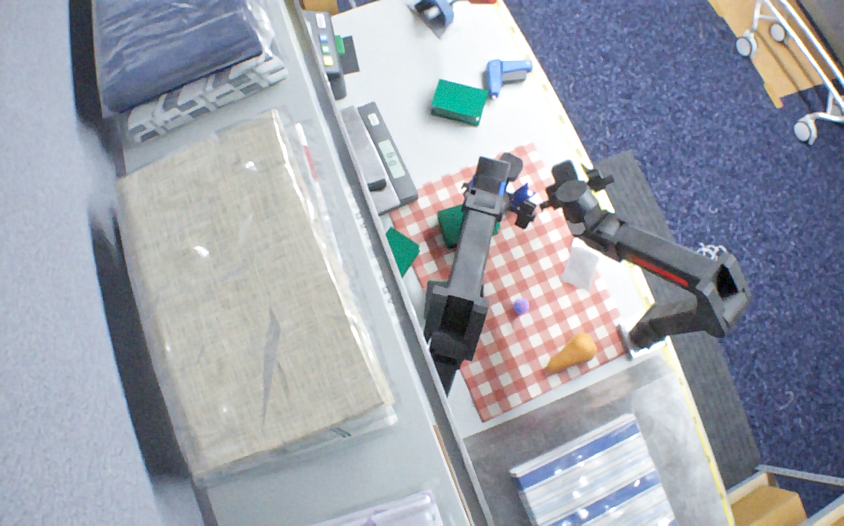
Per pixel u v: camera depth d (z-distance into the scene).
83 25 0.523
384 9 1.381
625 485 1.003
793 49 2.325
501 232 1.227
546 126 1.286
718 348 2.002
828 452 1.880
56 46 0.444
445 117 1.292
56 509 0.262
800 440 1.901
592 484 1.006
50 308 0.333
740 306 0.762
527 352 1.165
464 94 1.258
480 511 0.688
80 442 0.314
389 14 1.376
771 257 2.083
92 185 0.457
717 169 2.180
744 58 2.313
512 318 1.183
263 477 0.441
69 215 0.399
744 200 2.144
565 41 2.342
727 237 2.109
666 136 2.220
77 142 0.447
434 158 1.274
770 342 2.001
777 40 2.315
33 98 0.382
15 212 0.322
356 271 0.479
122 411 0.383
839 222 2.108
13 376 0.270
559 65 2.312
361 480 0.438
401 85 1.323
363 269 0.479
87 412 0.335
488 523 0.673
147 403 0.429
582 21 2.367
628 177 2.176
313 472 0.441
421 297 1.200
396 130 1.294
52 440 0.285
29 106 0.373
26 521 0.234
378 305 0.472
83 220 0.421
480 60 1.334
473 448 1.094
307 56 0.852
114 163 0.522
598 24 2.362
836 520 1.240
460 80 1.321
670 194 2.159
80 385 0.339
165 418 0.451
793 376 1.963
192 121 0.520
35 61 0.397
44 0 0.435
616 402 1.081
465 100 1.254
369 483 0.438
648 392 1.083
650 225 2.126
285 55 0.534
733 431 1.924
